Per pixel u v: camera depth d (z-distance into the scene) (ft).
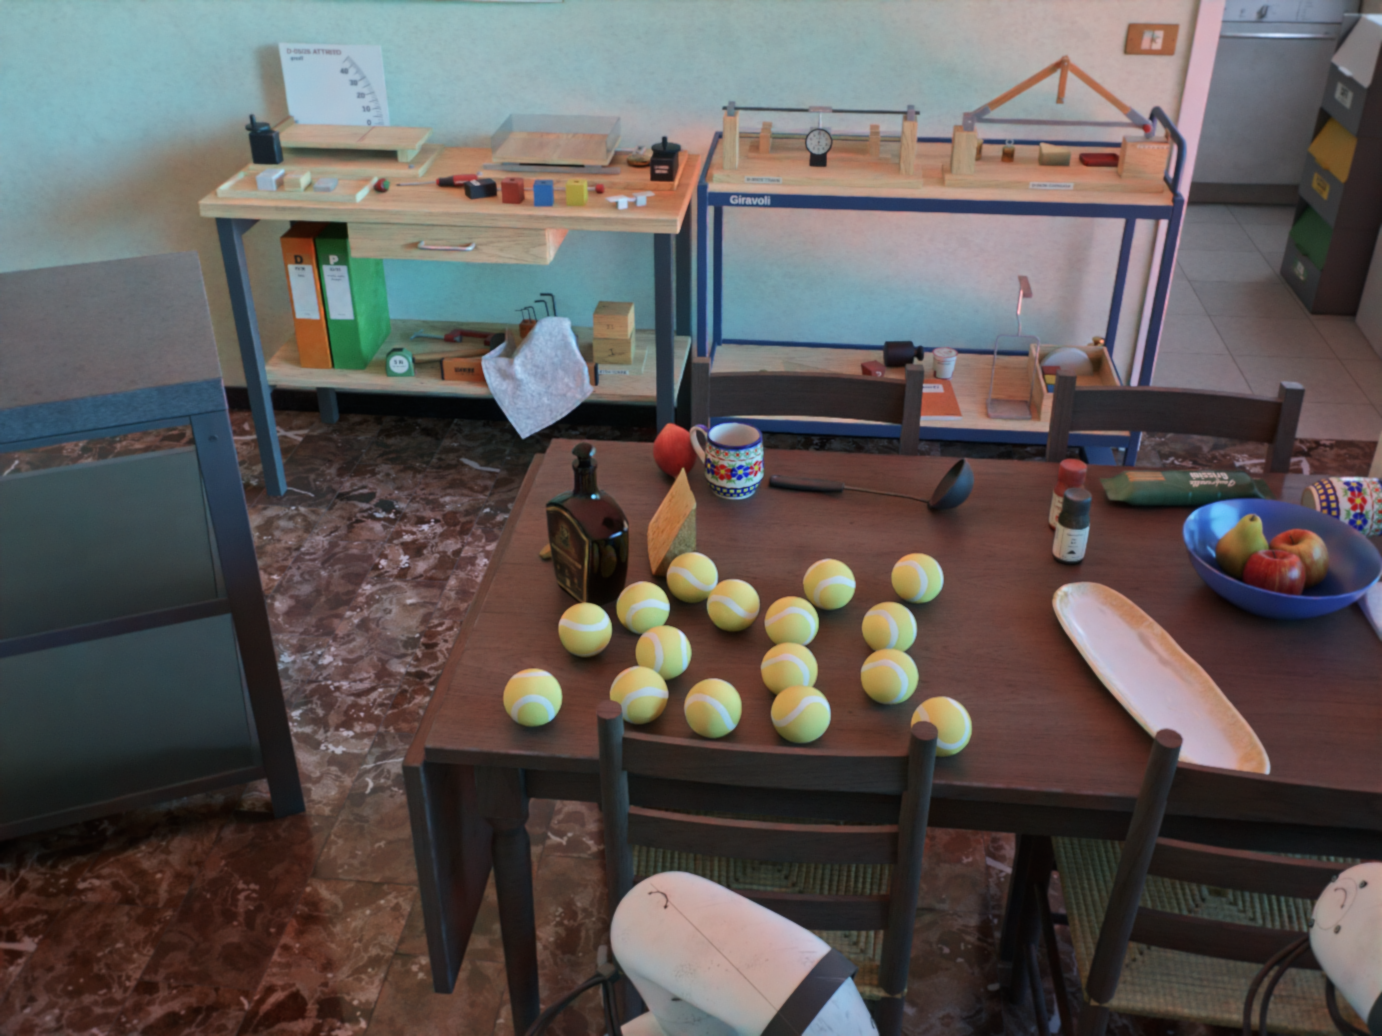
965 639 5.766
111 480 8.615
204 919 7.651
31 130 11.996
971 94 11.000
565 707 5.376
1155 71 10.765
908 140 9.895
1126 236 11.181
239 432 12.768
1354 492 6.272
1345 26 14.852
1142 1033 6.992
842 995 2.898
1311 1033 5.323
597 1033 6.990
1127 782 5.001
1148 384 10.341
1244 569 5.905
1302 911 5.783
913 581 5.866
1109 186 9.867
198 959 7.408
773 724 5.169
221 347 12.909
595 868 7.979
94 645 9.137
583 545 5.760
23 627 7.244
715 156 10.676
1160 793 4.662
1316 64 17.337
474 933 7.559
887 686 5.264
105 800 7.846
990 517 6.632
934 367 11.409
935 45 10.835
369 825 8.288
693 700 5.122
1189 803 4.670
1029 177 9.971
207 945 7.491
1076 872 5.984
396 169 10.827
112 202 12.265
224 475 7.128
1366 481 6.317
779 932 2.997
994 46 10.793
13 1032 7.007
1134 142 9.799
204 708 8.562
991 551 6.366
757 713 5.344
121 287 7.917
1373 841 5.160
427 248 10.226
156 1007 7.137
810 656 5.360
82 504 8.356
